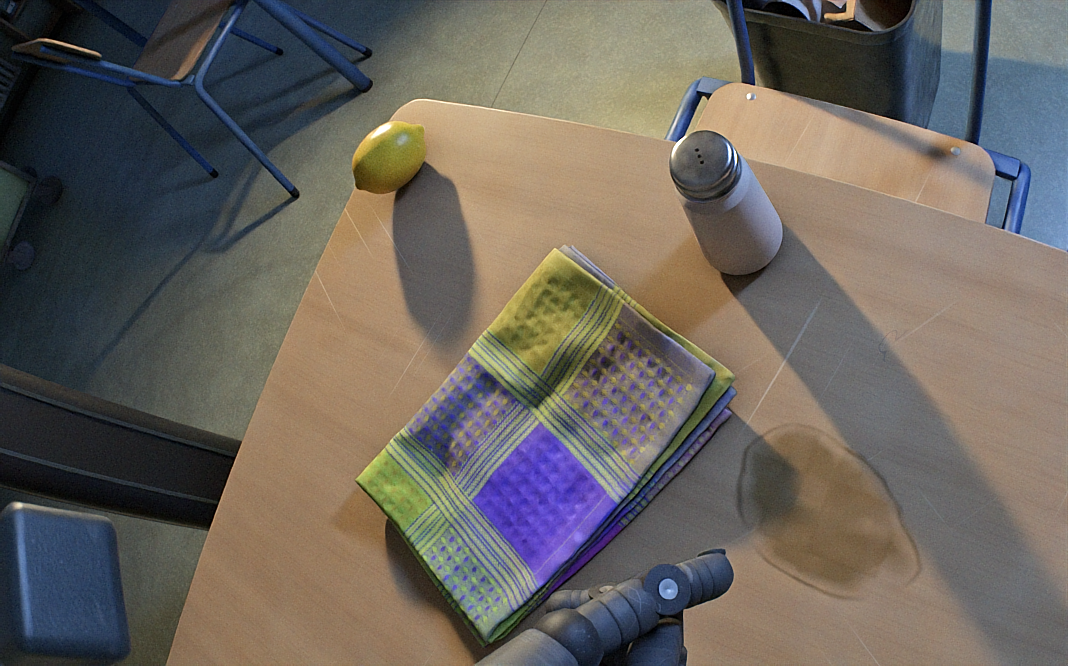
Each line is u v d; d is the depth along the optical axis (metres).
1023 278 0.396
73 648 0.091
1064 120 1.077
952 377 0.403
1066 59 1.096
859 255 0.450
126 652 0.100
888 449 0.409
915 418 0.407
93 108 2.820
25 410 0.726
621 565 0.461
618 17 1.583
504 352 0.530
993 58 1.170
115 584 0.104
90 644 0.094
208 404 1.807
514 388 0.516
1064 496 0.350
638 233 0.525
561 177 0.568
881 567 0.391
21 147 3.261
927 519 0.386
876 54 0.810
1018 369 0.384
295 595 0.566
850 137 0.787
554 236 0.555
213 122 2.208
